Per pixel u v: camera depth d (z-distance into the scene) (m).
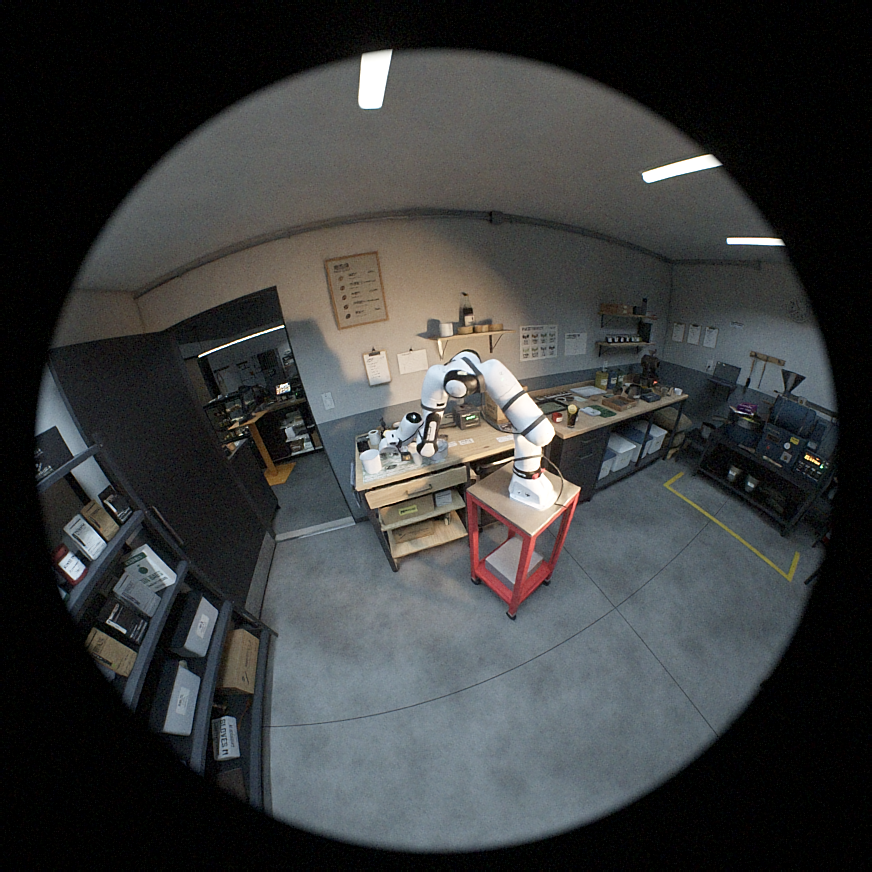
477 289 1.569
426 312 1.557
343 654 1.194
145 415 0.843
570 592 1.379
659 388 2.023
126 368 0.711
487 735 0.766
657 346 2.382
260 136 0.336
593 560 1.542
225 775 0.411
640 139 0.377
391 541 1.766
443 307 1.572
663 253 1.695
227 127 0.247
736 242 0.793
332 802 0.474
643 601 1.171
